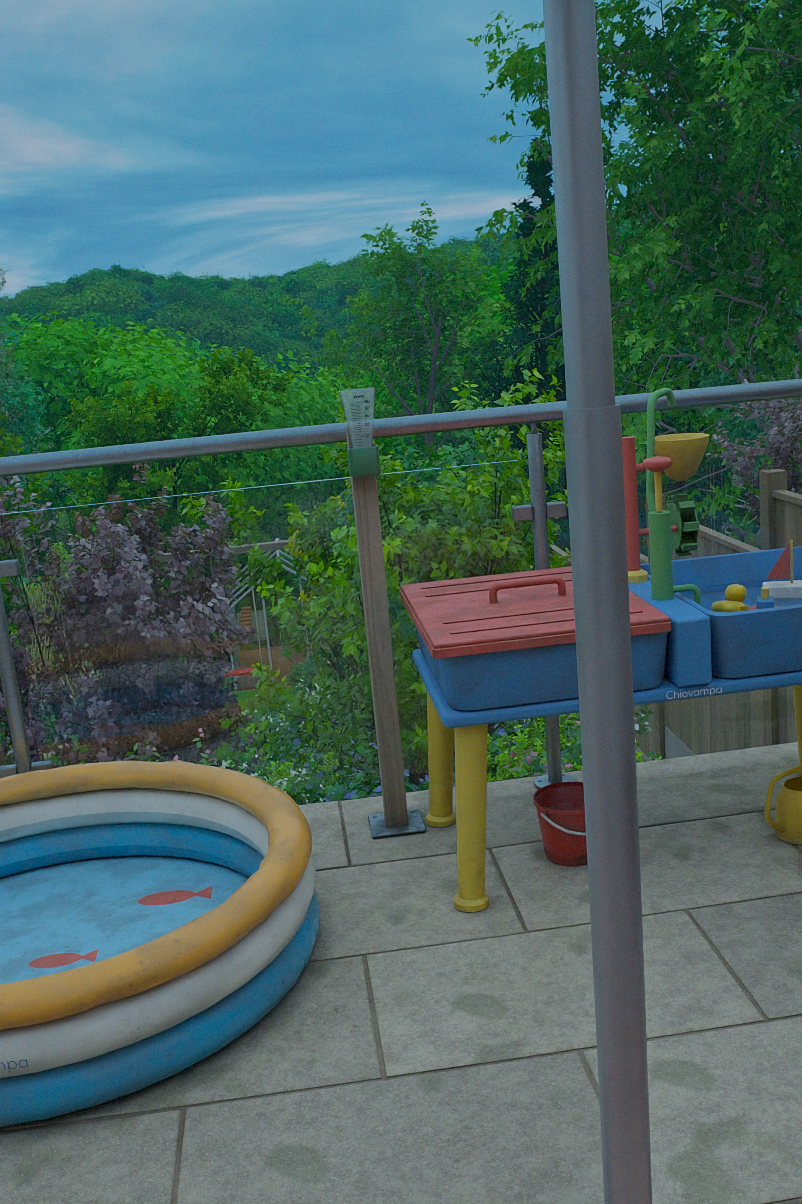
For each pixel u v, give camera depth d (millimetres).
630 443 2332
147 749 5264
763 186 10537
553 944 2032
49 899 2372
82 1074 1661
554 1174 1476
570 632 2041
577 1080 1659
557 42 907
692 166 10519
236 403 24535
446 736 2516
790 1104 1562
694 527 2365
